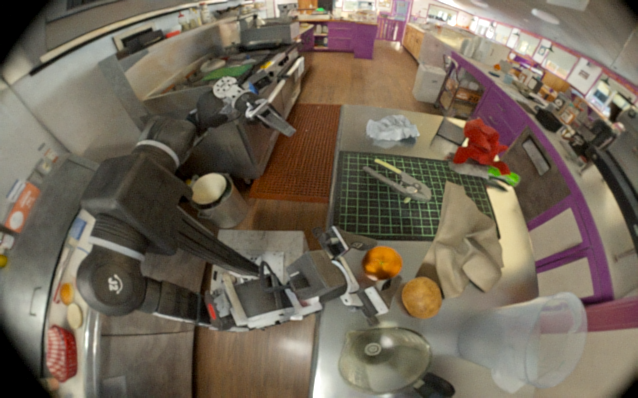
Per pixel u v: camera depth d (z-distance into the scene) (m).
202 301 0.299
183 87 0.998
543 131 0.909
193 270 1.018
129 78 0.649
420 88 2.388
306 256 0.183
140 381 0.348
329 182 1.695
